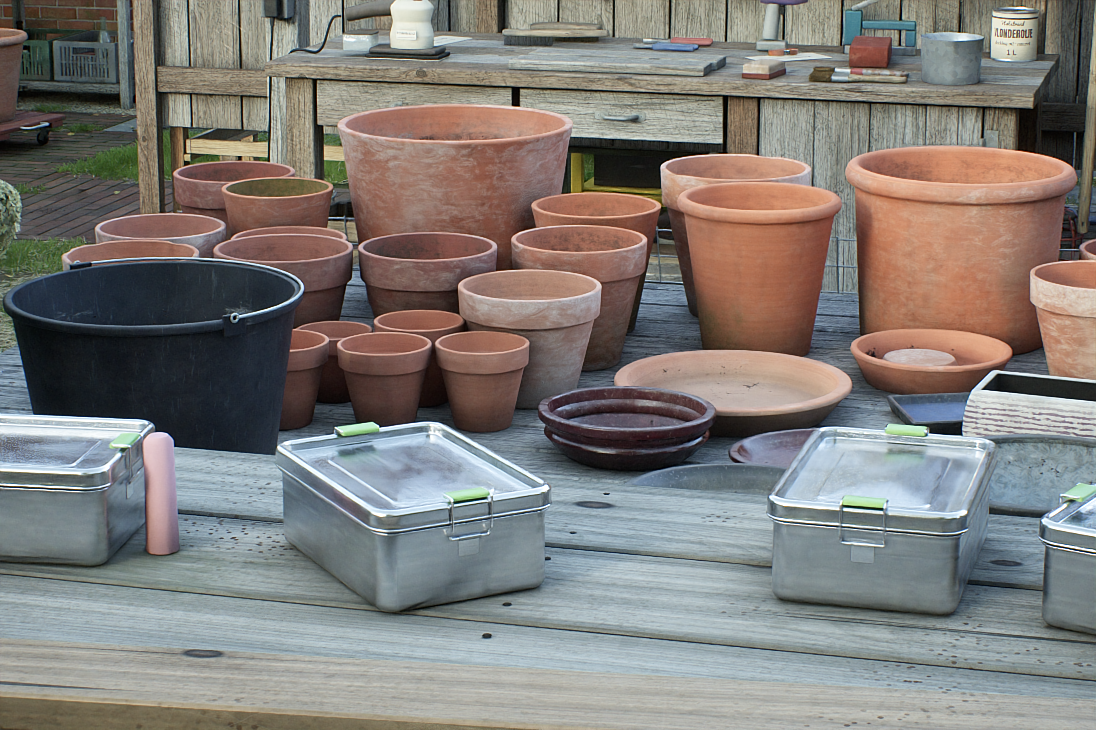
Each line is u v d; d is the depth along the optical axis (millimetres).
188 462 2056
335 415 3540
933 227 3791
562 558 1831
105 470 1791
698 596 1754
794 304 3796
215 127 7153
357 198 4092
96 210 8609
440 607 1733
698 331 4006
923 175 4065
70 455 1842
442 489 1764
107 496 1805
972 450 1858
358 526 1730
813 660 1640
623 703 1503
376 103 6103
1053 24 6473
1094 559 1660
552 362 3542
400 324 3639
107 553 1811
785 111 5845
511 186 4013
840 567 1721
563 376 3564
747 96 5860
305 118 6161
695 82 5855
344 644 1668
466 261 3653
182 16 7100
